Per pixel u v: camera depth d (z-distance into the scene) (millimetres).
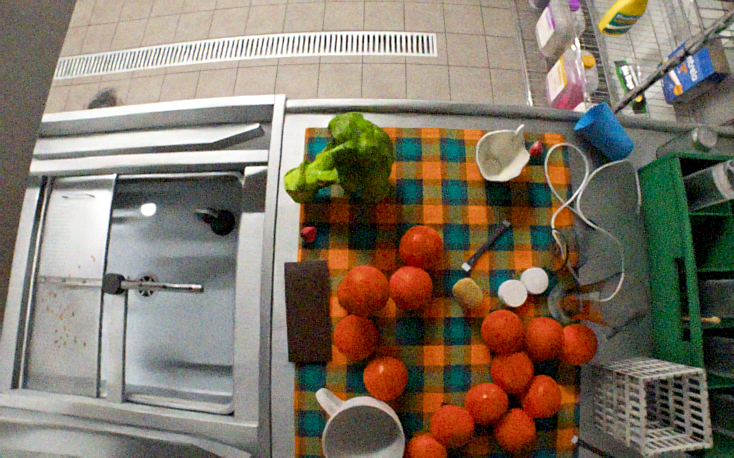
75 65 1649
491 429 534
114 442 592
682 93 906
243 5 1684
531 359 558
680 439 435
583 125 621
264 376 556
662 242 549
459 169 614
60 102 1595
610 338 559
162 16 1682
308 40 1698
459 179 611
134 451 590
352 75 1599
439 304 573
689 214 507
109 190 701
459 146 621
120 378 615
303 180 546
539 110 625
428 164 615
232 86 1593
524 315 570
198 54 1720
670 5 1072
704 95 970
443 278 579
